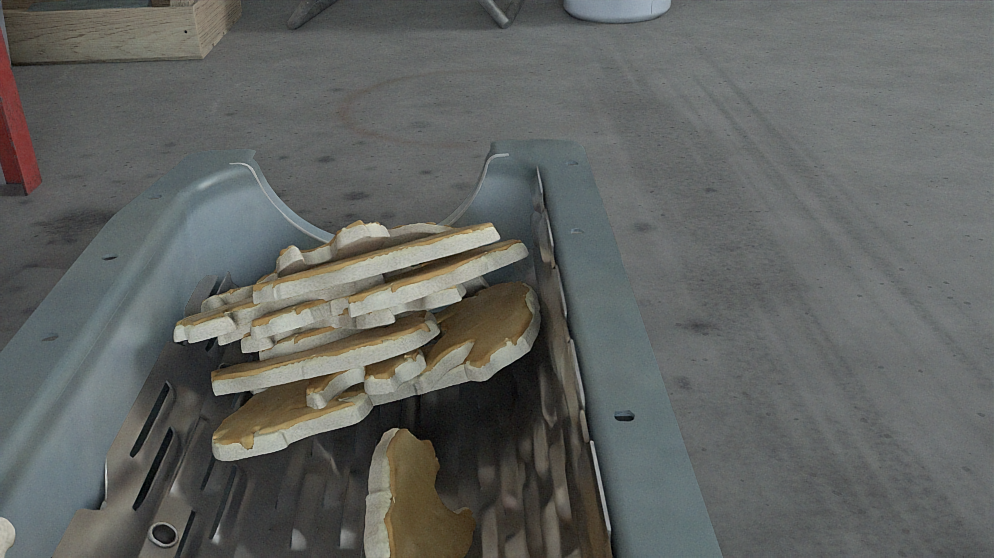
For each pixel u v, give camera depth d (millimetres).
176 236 462
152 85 1217
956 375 580
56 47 1310
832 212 803
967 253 727
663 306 667
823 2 1553
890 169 886
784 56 1258
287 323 412
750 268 715
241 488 412
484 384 468
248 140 1012
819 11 1494
